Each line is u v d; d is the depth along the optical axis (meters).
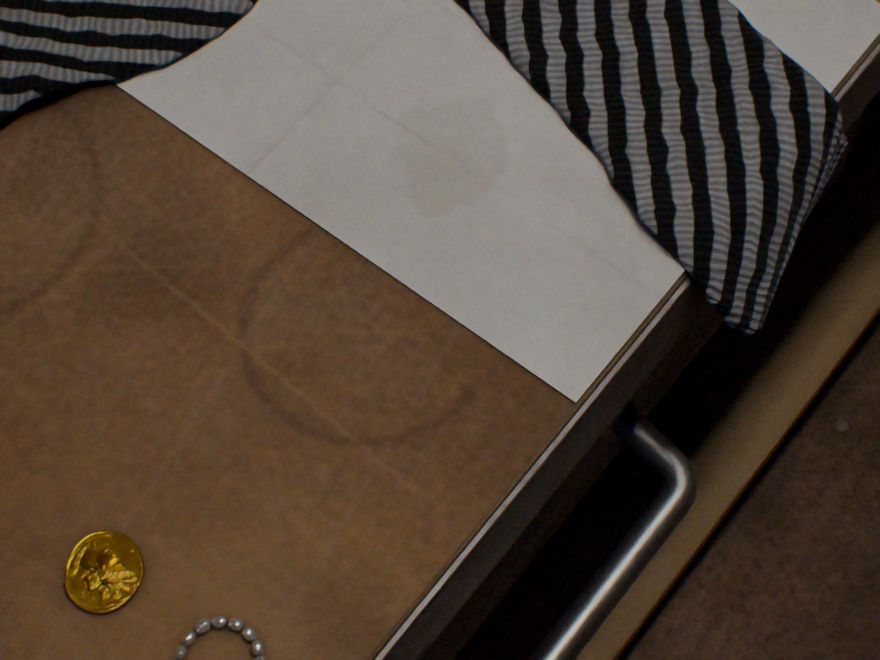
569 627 0.607
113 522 0.495
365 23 0.570
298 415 0.510
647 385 0.676
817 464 1.479
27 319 0.523
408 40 0.567
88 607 0.482
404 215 0.539
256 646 0.477
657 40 0.564
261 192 0.543
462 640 0.662
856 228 1.354
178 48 0.561
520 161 0.548
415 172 0.546
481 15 0.568
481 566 0.517
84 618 0.483
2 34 0.557
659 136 0.547
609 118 0.550
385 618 0.484
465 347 0.520
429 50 0.566
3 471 0.502
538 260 0.532
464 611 0.635
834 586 1.433
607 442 0.675
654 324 0.528
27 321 0.523
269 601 0.486
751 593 1.429
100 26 0.564
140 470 0.502
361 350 0.519
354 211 0.539
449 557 0.492
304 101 0.557
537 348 0.519
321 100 0.557
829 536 1.451
